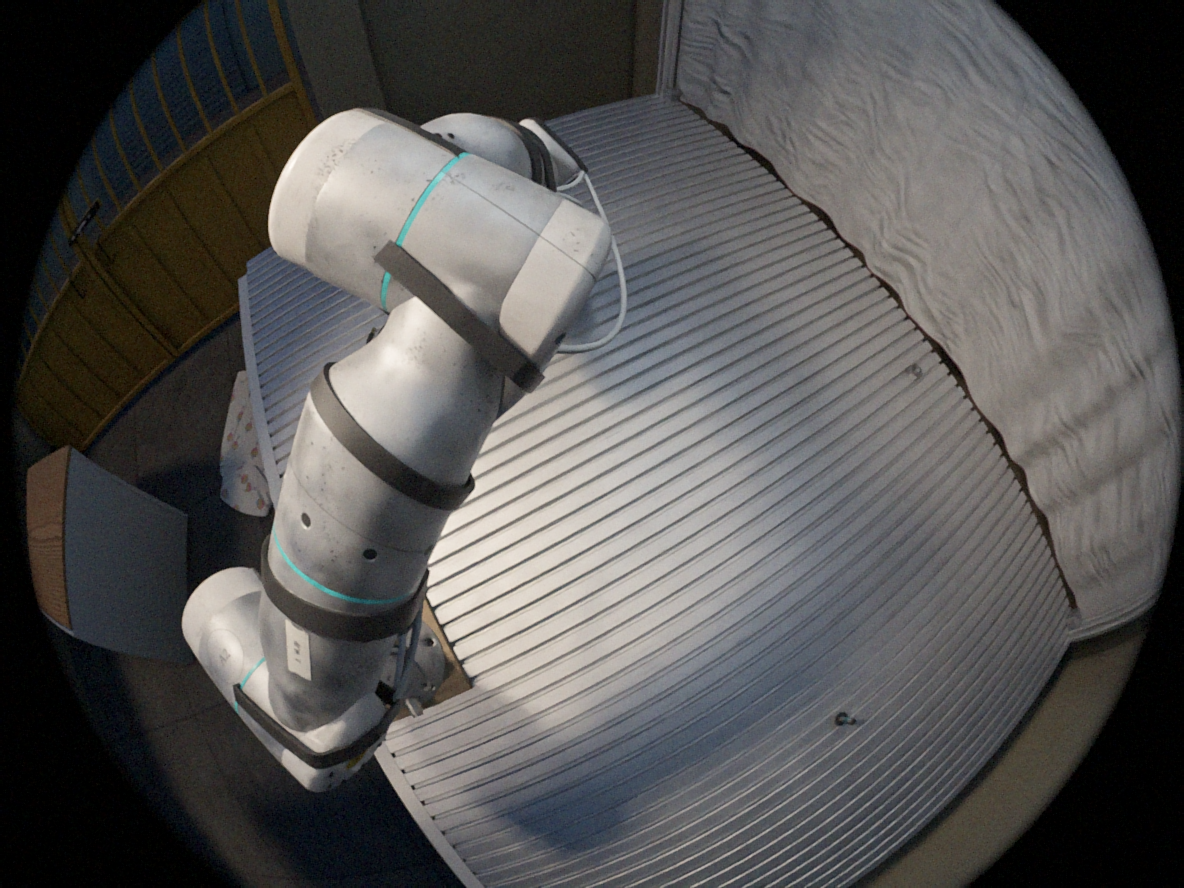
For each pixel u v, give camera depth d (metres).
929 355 0.939
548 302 0.231
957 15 0.381
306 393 0.886
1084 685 0.779
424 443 0.234
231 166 1.321
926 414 0.883
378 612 0.264
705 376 0.897
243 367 1.826
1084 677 0.819
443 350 0.233
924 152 0.698
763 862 0.557
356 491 0.227
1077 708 0.714
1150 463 0.401
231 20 2.119
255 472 1.617
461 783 0.625
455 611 0.738
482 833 0.589
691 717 0.674
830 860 0.541
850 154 0.896
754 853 0.567
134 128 2.199
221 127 1.136
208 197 1.350
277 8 0.852
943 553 0.760
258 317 0.965
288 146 1.434
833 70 0.753
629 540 0.784
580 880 0.555
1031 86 0.349
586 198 1.076
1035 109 0.379
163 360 1.761
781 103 0.979
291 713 0.274
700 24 0.990
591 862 0.571
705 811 0.608
